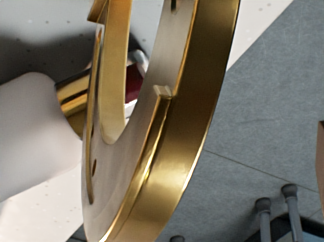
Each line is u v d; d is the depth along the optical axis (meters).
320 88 1.618
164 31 0.145
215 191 1.946
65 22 0.279
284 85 1.608
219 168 1.860
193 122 0.130
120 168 0.162
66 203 0.382
